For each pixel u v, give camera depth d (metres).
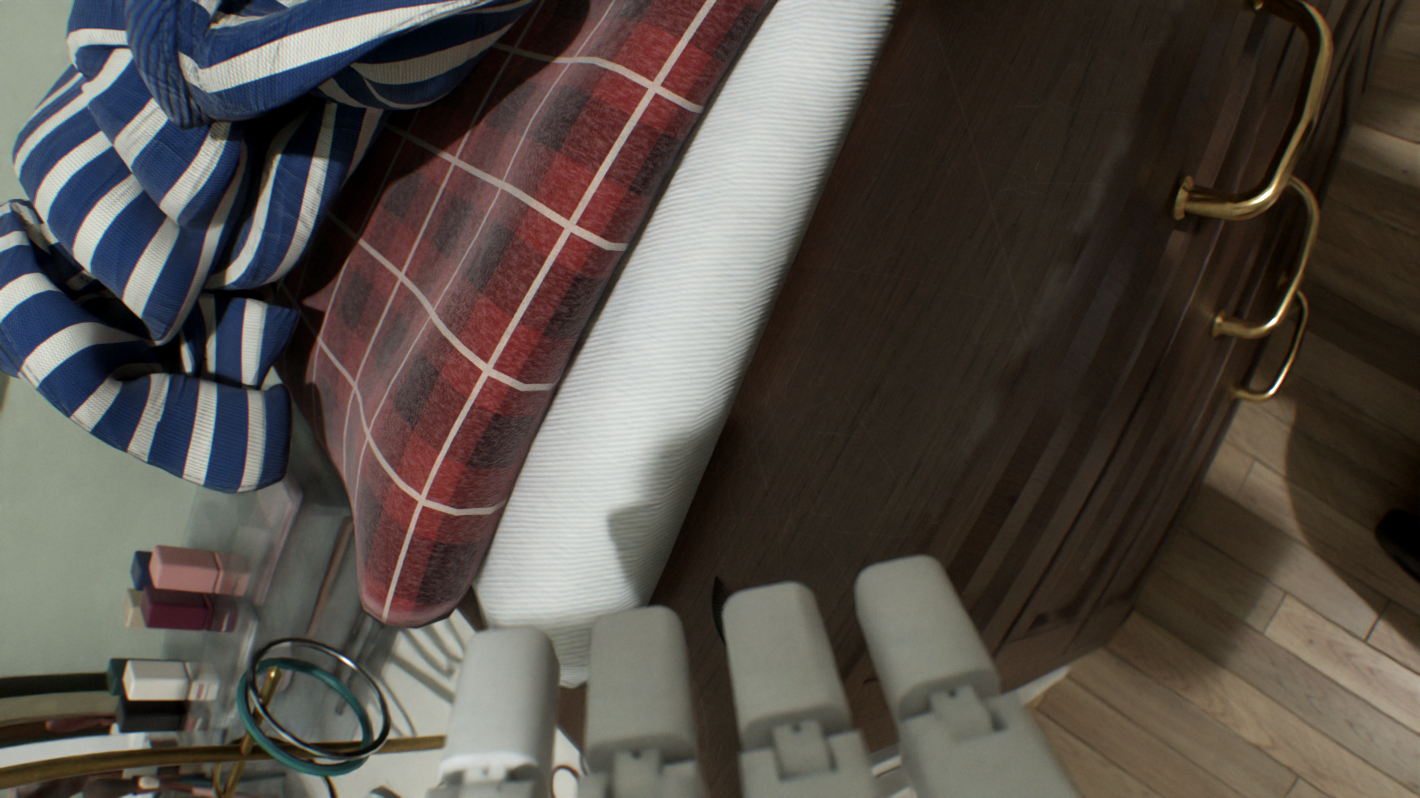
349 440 0.298
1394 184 0.817
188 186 0.231
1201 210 0.313
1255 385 0.903
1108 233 0.231
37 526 0.488
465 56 0.235
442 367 0.244
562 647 0.264
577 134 0.233
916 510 0.235
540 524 0.261
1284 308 0.460
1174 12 0.211
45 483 0.481
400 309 0.290
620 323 0.256
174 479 0.561
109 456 0.512
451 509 0.244
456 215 0.281
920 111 0.256
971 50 0.249
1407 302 0.794
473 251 0.256
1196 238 0.371
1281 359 0.886
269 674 0.312
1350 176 0.852
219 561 0.434
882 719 0.346
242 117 0.199
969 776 0.084
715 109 0.250
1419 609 0.736
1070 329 0.288
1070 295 0.229
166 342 0.272
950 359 0.237
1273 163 0.294
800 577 0.252
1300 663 0.805
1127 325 0.342
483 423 0.240
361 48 0.193
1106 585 0.624
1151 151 0.277
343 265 0.324
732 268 0.254
